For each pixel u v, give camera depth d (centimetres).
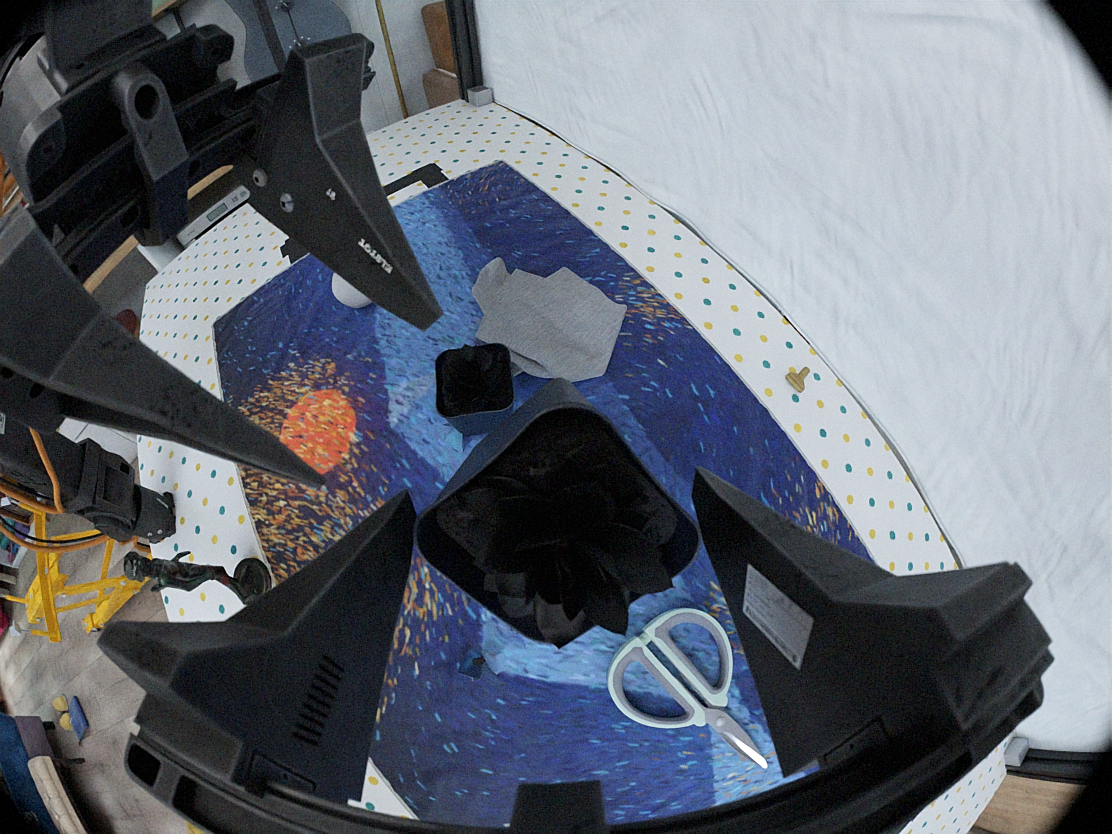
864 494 33.3
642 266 44.8
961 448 25.8
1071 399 11.4
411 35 107.8
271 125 6.8
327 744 5.3
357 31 93.8
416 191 52.3
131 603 90.9
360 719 6.6
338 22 70.5
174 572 20.4
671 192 46.6
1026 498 18.0
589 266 44.7
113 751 56.8
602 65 39.1
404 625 30.3
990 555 23.9
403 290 9.3
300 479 7.0
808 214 31.3
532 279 43.7
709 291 43.3
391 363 40.2
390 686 28.0
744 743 24.1
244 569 30.5
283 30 60.8
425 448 36.5
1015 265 13.4
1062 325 10.8
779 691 6.1
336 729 5.7
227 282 47.8
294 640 5.3
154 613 90.9
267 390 39.6
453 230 48.0
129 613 89.0
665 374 39.0
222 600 30.2
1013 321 15.6
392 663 28.8
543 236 46.9
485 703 27.6
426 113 64.7
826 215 29.4
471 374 31.1
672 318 41.7
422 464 35.9
